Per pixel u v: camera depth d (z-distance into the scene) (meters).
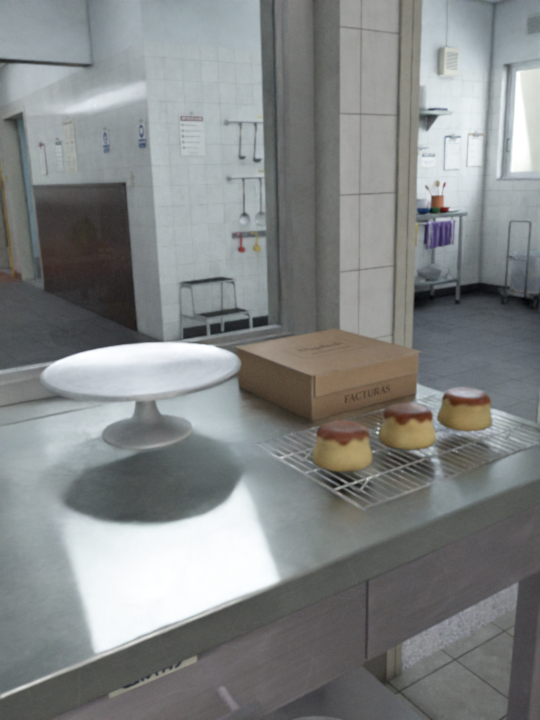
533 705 0.990
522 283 6.227
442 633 1.863
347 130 1.278
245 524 0.716
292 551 0.662
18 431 1.005
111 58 5.253
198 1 4.889
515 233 6.719
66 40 5.451
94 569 0.640
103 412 1.077
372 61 1.276
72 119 6.244
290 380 1.045
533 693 0.982
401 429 0.851
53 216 7.256
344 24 1.225
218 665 0.635
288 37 1.259
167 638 0.555
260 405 1.089
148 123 4.883
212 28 4.990
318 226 1.374
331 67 1.260
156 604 0.585
